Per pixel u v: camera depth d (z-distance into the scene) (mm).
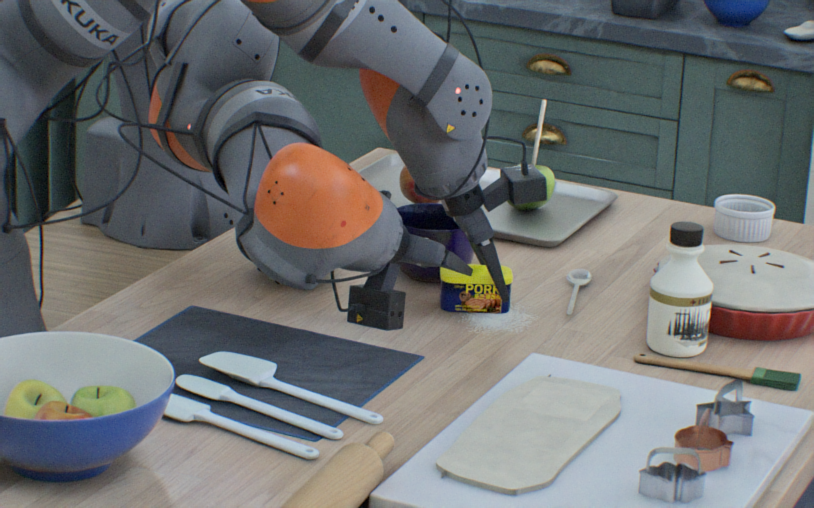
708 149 4455
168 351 2609
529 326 2748
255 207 2493
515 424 2384
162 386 2320
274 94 2636
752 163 4430
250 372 2522
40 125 5336
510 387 2502
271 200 2453
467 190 2714
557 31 4488
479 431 2361
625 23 4427
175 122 2754
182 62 2779
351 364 2597
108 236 3270
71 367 2387
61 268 3126
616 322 2775
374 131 4795
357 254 2509
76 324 2683
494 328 2736
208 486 2260
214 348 2626
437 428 2431
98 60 2553
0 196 2580
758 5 4413
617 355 2666
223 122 2625
